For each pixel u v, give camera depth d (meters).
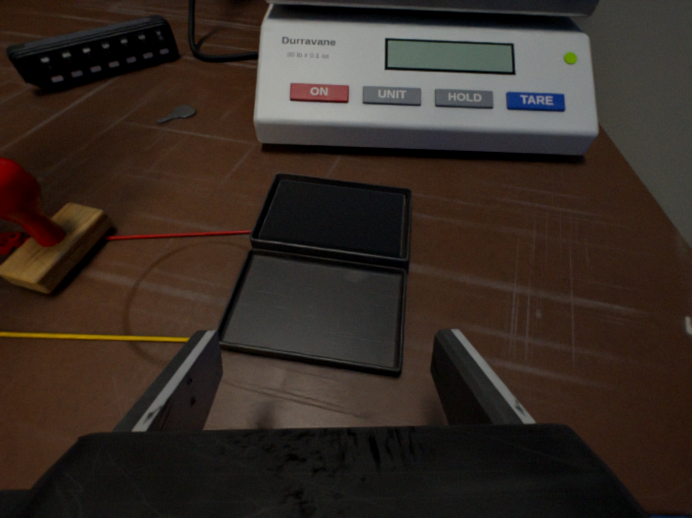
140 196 0.278
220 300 0.224
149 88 0.377
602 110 0.456
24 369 0.194
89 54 0.360
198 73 0.400
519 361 0.206
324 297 0.223
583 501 0.052
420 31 0.308
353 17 0.319
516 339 0.214
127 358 0.199
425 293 0.232
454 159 0.319
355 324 0.213
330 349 0.203
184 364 0.102
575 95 0.300
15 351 0.200
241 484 0.054
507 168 0.314
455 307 0.226
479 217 0.276
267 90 0.295
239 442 0.061
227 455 0.058
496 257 0.252
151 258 0.242
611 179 0.309
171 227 0.259
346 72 0.300
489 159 0.321
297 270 0.235
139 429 0.077
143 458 0.057
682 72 0.349
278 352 0.195
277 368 0.199
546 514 0.051
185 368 0.100
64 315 0.214
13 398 0.185
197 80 0.390
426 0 0.297
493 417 0.084
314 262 0.238
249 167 0.303
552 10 0.301
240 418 0.182
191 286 0.229
